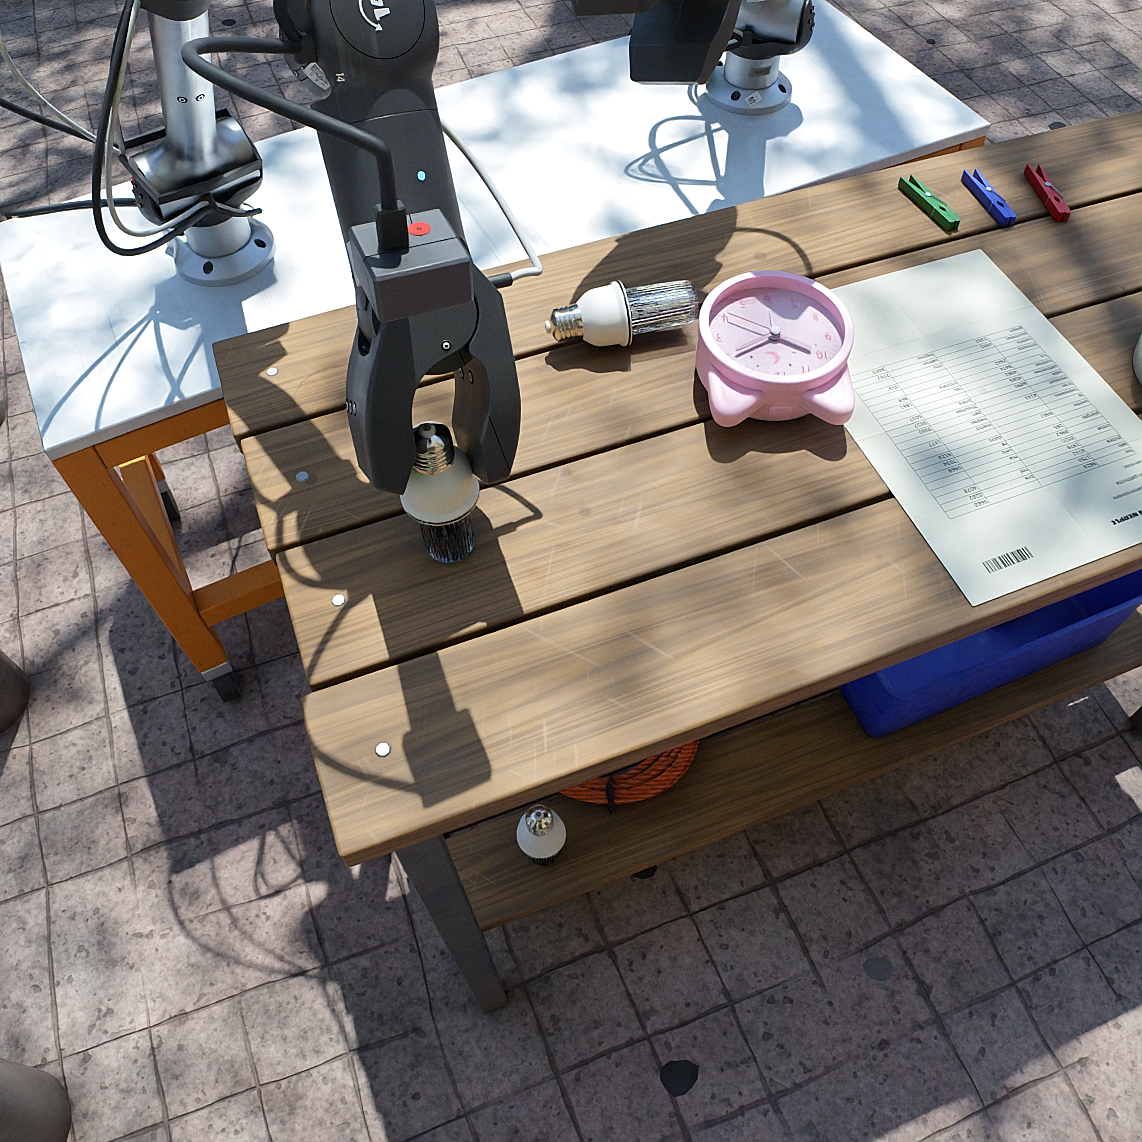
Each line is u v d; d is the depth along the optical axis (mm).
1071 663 1122
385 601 625
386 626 615
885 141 1122
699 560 647
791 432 700
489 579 633
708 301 699
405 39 469
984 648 1131
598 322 714
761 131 1134
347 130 366
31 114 803
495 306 517
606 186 1077
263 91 367
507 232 1034
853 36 1256
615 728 575
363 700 587
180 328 960
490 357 525
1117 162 881
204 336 953
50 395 913
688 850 1018
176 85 775
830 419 672
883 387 722
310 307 974
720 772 1055
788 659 599
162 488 1427
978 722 1083
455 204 517
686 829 1021
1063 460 682
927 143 1120
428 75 489
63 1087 1051
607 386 727
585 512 662
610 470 682
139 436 917
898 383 724
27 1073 988
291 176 1097
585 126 1143
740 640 607
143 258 1022
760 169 1092
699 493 670
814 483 674
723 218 835
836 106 1163
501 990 1025
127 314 974
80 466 908
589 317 715
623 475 680
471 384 566
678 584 630
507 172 1094
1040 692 1102
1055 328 756
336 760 566
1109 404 711
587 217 1046
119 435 907
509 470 558
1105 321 762
